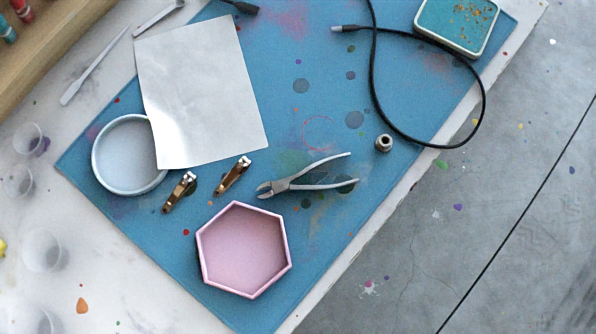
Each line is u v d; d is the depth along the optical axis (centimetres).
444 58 79.4
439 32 79.3
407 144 75.5
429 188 165.1
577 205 163.7
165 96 77.2
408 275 157.7
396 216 162.6
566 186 165.5
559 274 157.5
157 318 68.7
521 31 81.2
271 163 74.6
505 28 81.1
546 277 157.3
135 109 76.7
